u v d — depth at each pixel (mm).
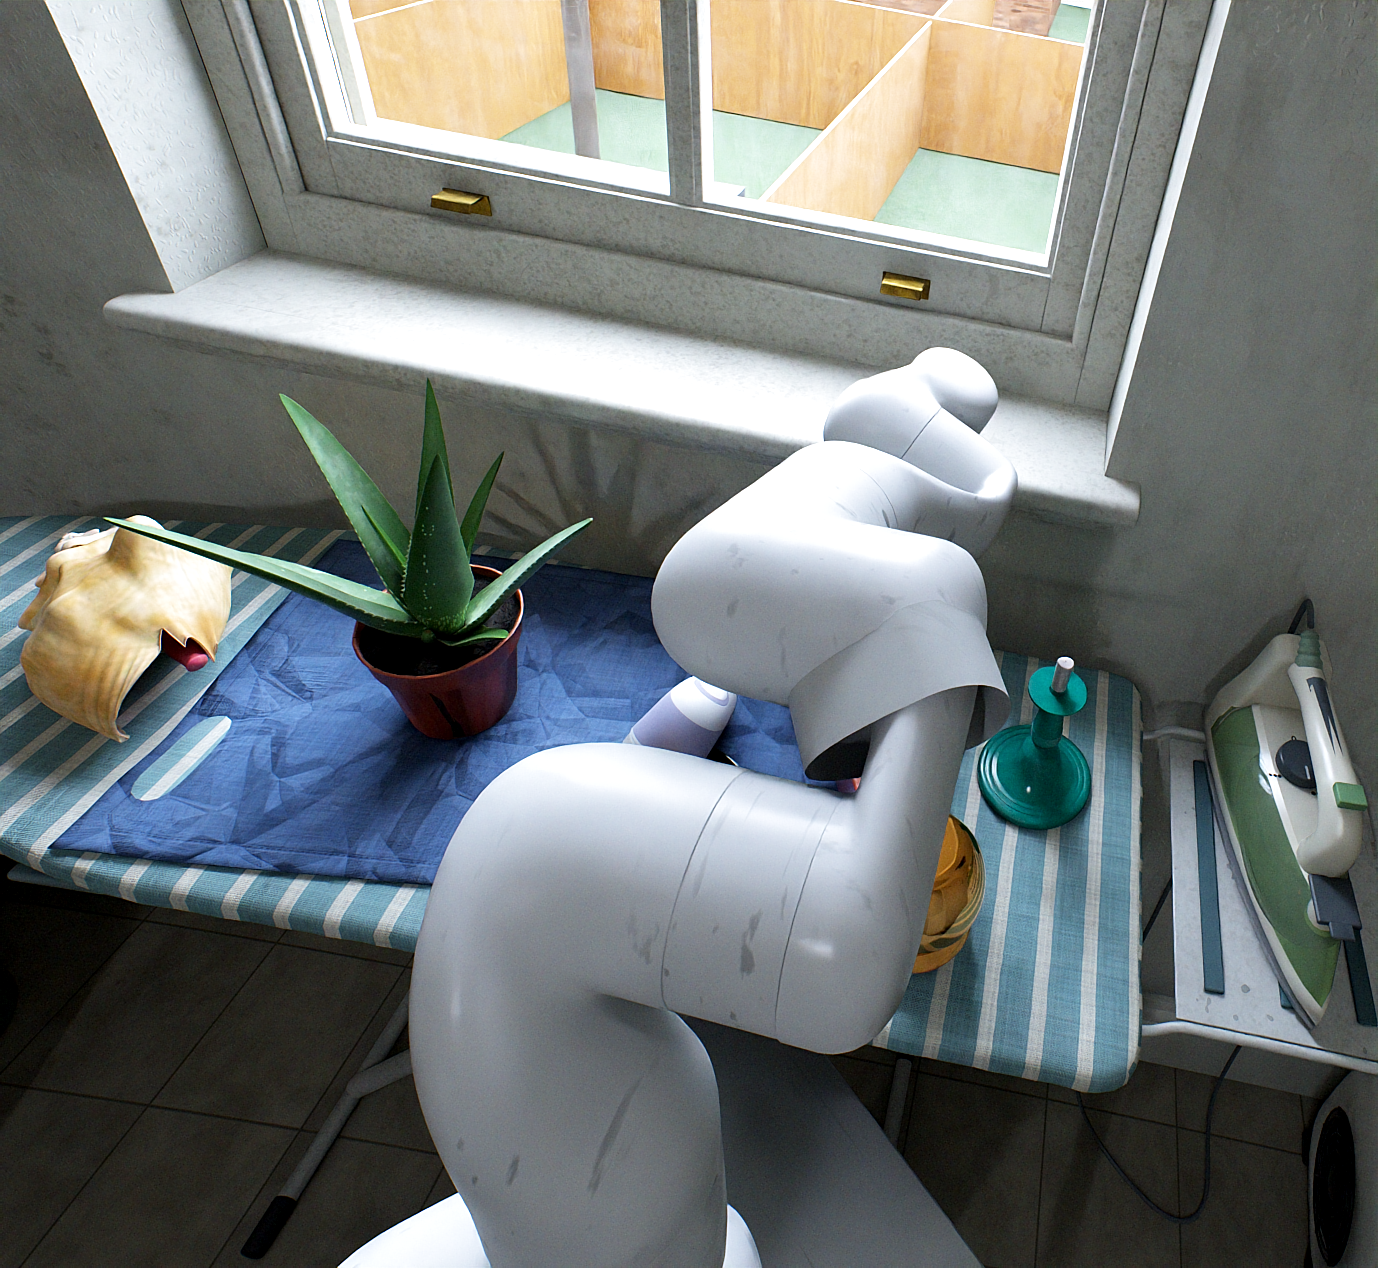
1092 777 841
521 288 967
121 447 1013
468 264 958
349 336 872
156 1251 1162
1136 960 716
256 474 1011
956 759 373
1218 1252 1294
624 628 895
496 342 899
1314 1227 1303
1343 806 695
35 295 909
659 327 963
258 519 1052
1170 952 1321
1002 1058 649
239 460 1002
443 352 873
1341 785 704
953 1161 1329
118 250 867
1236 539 892
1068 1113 1397
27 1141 1227
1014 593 968
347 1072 1315
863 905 316
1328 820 701
